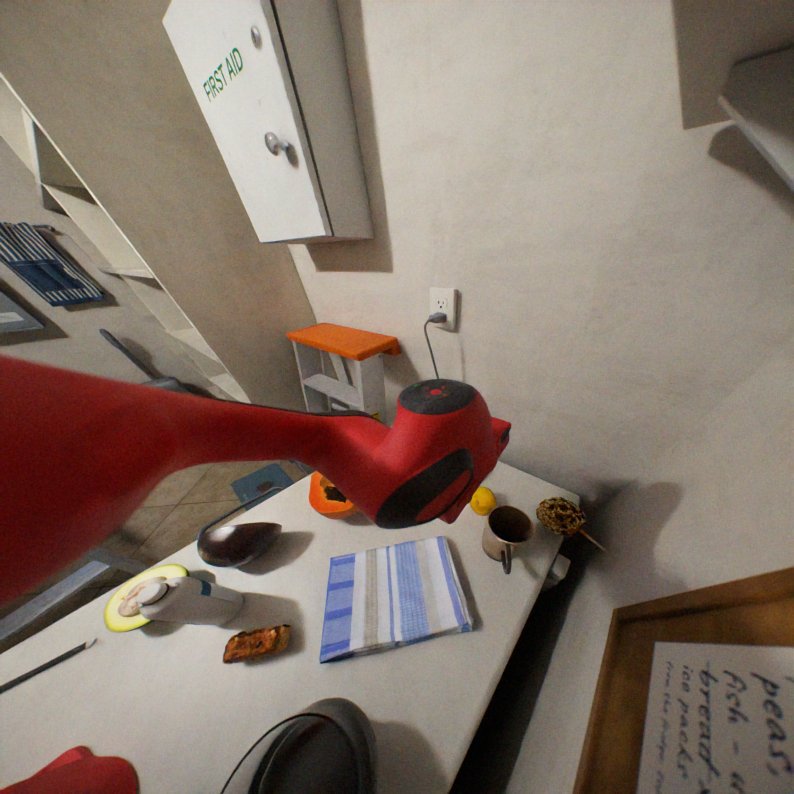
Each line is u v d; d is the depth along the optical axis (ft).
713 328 1.151
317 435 0.803
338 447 0.774
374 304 2.430
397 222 1.767
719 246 1.002
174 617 1.076
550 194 1.206
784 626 0.457
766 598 0.505
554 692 1.138
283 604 1.405
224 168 2.104
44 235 3.961
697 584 0.744
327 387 3.012
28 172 3.589
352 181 1.659
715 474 0.979
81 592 3.502
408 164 1.498
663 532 1.080
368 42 1.267
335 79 1.369
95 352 4.889
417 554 1.592
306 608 1.387
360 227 1.836
